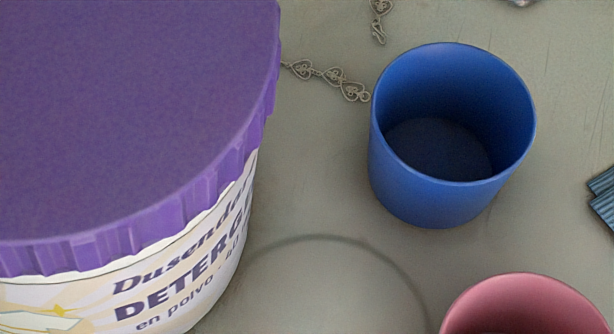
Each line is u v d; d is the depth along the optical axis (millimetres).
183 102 264
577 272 382
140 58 269
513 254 383
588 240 388
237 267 374
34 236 246
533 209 392
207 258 315
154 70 267
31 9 273
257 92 266
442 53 371
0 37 269
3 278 271
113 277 281
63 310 294
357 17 425
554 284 332
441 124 402
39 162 254
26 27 270
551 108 412
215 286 347
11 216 247
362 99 406
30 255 252
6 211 248
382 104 375
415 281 376
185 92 265
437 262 380
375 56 417
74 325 307
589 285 380
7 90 262
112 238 256
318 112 404
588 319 332
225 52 271
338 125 402
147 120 261
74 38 270
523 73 418
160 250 281
